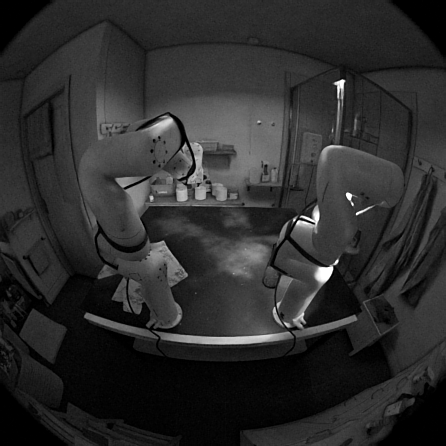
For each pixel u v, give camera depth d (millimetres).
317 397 594
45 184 1015
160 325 502
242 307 599
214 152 1476
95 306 523
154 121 310
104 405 447
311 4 296
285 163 1684
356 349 786
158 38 865
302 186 1832
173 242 958
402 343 532
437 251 421
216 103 1418
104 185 253
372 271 1110
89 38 420
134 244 318
